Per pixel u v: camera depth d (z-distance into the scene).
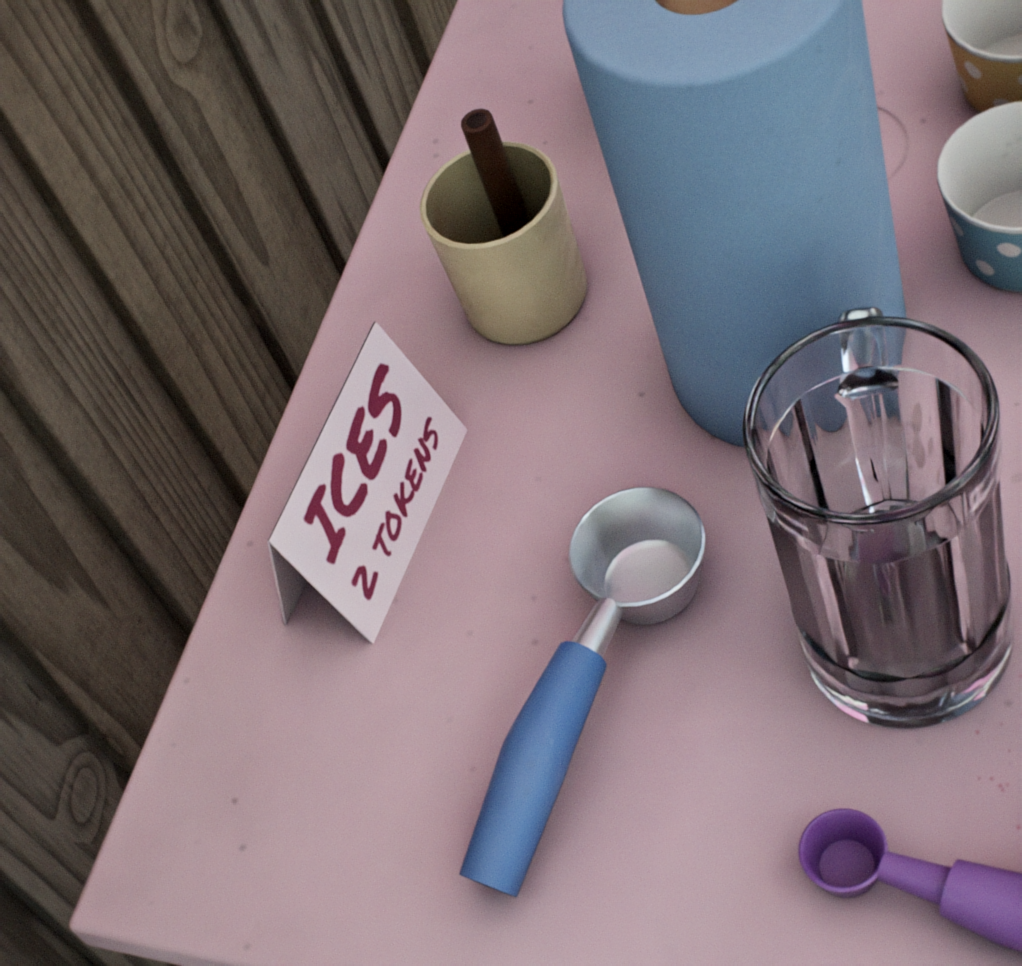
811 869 0.717
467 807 0.788
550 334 0.923
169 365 1.134
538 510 0.867
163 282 1.127
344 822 0.800
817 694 0.775
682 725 0.784
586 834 0.767
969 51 0.892
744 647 0.797
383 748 0.816
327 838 0.797
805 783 0.754
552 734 0.752
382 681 0.836
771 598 0.807
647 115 0.695
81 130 1.038
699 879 0.743
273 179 1.246
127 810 0.832
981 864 0.692
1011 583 0.781
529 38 1.057
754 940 0.722
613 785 0.776
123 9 1.060
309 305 1.302
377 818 0.797
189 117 1.135
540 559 0.851
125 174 1.084
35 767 1.053
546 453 0.885
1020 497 0.803
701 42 0.684
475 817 0.785
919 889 0.696
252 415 1.241
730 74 0.672
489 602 0.845
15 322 0.993
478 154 0.872
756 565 0.819
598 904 0.748
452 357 0.935
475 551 0.863
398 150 1.032
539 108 1.022
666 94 0.681
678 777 0.770
